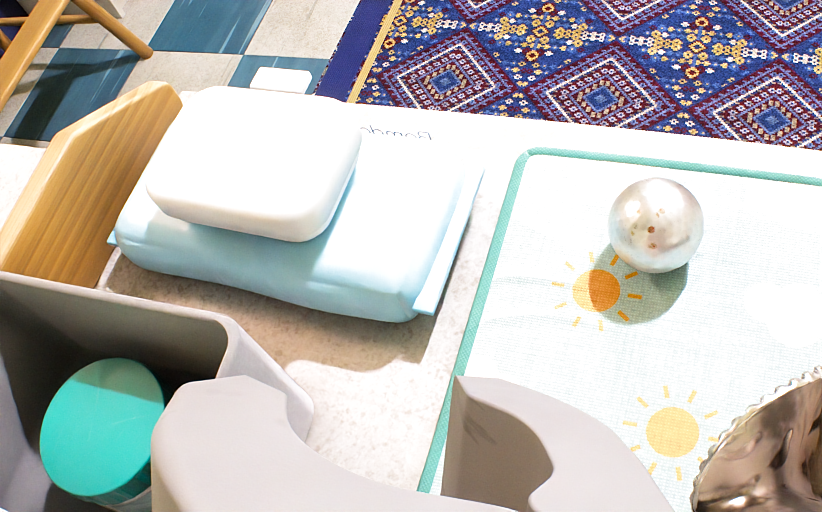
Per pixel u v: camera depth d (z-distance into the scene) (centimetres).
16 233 42.2
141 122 50.3
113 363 39.0
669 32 162.6
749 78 152.5
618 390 34.7
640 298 36.6
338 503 11.8
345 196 41.8
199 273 44.2
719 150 43.5
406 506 12.0
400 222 40.2
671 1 166.8
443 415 36.2
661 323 35.8
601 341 36.1
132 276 48.4
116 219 49.5
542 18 172.3
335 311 41.7
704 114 150.7
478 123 48.2
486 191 45.6
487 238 44.1
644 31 164.2
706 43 159.1
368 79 174.7
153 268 45.7
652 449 33.1
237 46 190.8
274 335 44.1
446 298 42.8
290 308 44.7
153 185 40.5
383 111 50.4
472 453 17.5
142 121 50.4
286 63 183.7
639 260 34.9
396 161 42.3
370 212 40.9
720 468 22.7
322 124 39.8
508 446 16.2
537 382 35.8
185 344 38.3
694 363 34.5
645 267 35.1
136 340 40.4
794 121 145.4
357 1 189.0
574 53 165.3
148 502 38.0
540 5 174.4
